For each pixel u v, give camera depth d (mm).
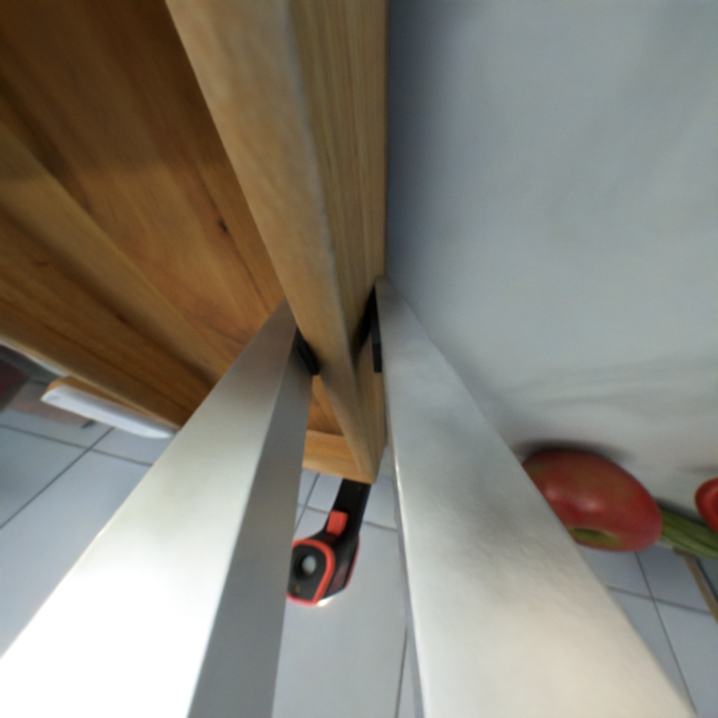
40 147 71
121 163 69
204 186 70
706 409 116
